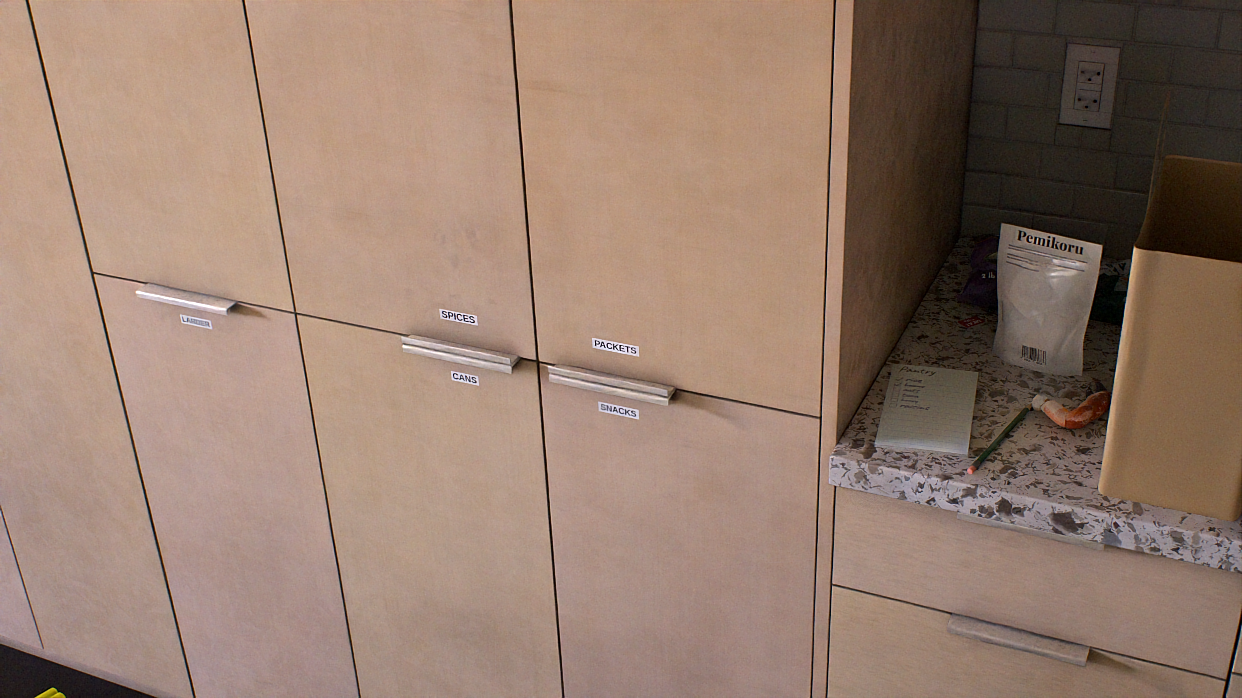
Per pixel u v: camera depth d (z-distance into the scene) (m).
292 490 2.135
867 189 1.609
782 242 1.591
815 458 1.706
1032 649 1.673
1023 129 2.036
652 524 1.864
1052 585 1.647
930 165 1.889
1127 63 1.934
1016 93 2.017
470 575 2.056
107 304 2.119
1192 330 1.442
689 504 1.822
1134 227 2.035
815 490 1.728
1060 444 1.661
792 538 1.777
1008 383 1.783
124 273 2.072
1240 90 1.889
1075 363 1.785
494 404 1.884
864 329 1.712
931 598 1.729
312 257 1.901
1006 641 1.684
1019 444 1.665
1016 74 2.004
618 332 1.744
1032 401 1.726
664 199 1.630
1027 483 1.597
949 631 1.712
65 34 1.905
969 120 2.064
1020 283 1.768
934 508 1.667
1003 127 2.048
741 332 1.668
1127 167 1.998
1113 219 2.040
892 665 1.802
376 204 1.812
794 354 1.652
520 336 1.812
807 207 1.558
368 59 1.714
